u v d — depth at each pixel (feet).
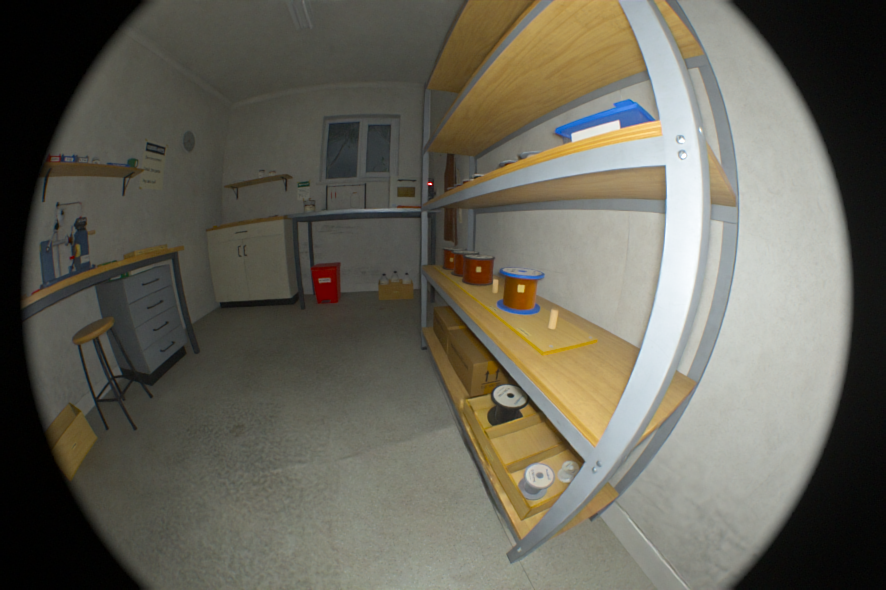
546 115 1.940
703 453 0.607
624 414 0.565
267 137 6.175
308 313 6.434
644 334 1.304
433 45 4.460
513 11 1.249
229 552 0.621
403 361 4.306
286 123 6.218
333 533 1.259
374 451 2.324
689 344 0.920
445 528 1.447
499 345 1.530
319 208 7.600
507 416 2.174
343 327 5.640
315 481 1.783
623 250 1.473
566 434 0.855
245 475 1.546
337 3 2.225
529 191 1.810
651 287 1.242
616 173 0.843
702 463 0.581
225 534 0.776
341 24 3.050
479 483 1.941
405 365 4.178
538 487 1.280
